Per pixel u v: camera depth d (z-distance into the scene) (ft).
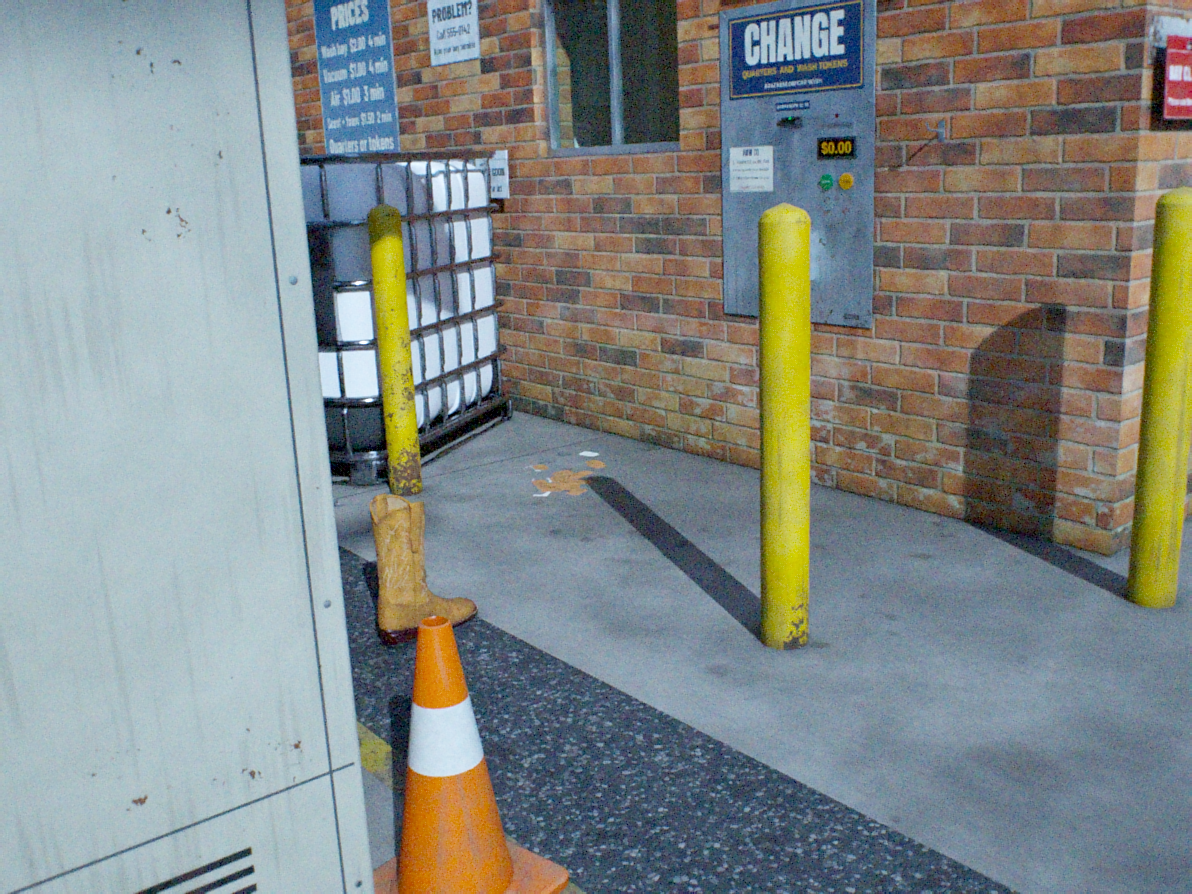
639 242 14.436
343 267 13.007
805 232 7.875
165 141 3.879
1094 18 9.390
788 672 8.206
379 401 13.328
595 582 10.138
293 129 4.161
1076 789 6.532
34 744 3.927
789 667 8.286
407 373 12.797
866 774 6.805
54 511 3.847
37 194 3.652
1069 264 9.976
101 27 3.689
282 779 4.570
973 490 11.196
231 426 4.197
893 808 6.436
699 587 9.915
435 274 14.444
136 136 3.816
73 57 3.651
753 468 13.570
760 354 8.182
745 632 8.932
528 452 14.843
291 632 4.490
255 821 4.523
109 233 3.813
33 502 3.799
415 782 5.517
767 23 12.121
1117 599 9.240
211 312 4.079
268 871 4.597
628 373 15.091
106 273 3.828
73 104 3.675
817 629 8.928
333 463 14.701
